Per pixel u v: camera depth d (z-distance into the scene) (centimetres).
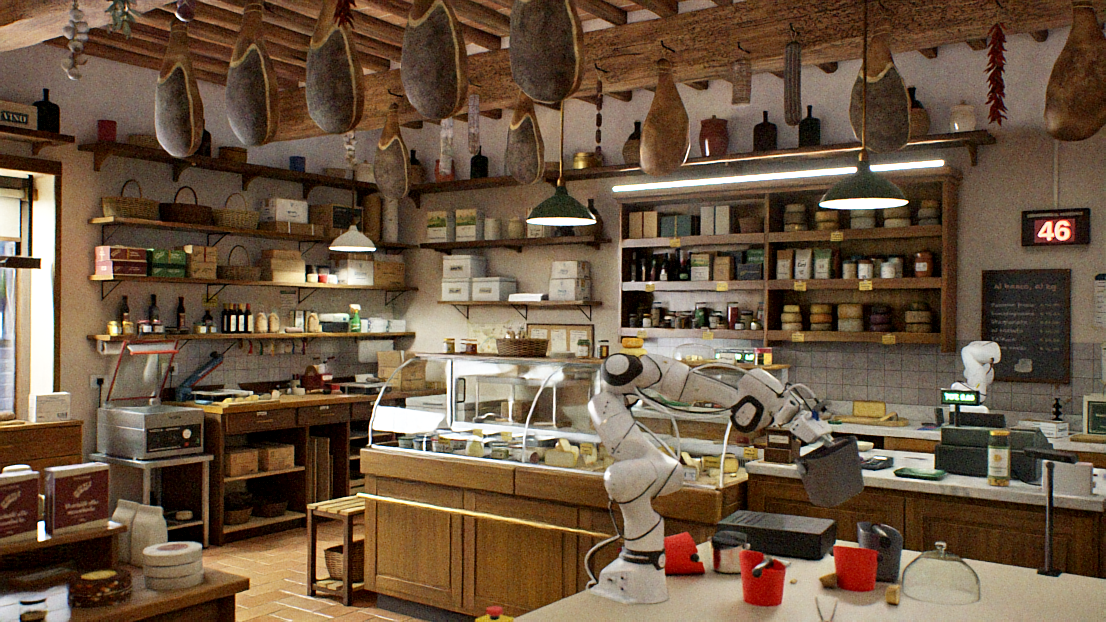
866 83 432.3
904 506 360.7
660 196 659.5
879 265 591.0
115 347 619.3
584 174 697.6
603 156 718.2
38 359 612.7
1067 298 538.4
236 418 633.5
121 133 638.9
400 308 838.2
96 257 619.2
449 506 463.9
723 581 290.0
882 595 276.9
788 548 319.3
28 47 589.7
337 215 755.3
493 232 758.1
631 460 270.2
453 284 771.3
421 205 824.3
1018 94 555.2
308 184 758.1
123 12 364.0
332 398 698.7
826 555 322.9
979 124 567.3
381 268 794.7
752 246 648.2
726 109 660.8
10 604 242.3
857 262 591.0
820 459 252.6
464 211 773.6
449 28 322.7
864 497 368.9
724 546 308.4
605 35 530.7
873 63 431.7
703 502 382.1
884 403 566.0
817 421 268.5
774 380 273.8
